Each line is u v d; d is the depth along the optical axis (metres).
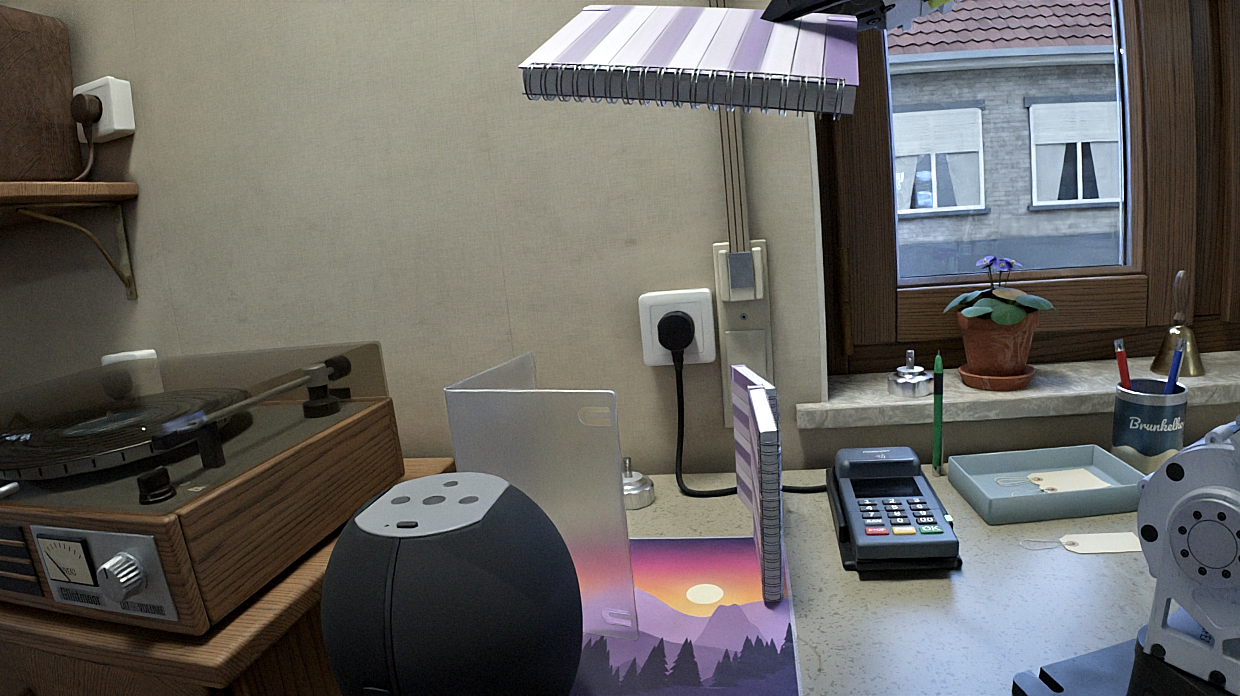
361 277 0.842
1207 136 0.726
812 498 0.686
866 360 0.874
